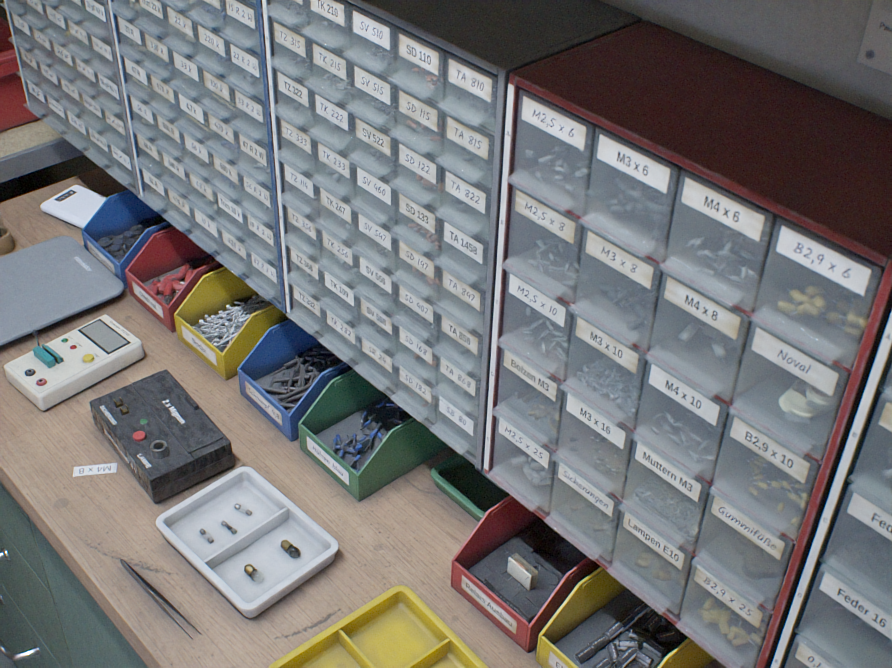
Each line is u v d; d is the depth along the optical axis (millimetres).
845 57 756
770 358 715
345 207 1035
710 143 716
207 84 1143
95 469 1208
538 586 1071
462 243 919
